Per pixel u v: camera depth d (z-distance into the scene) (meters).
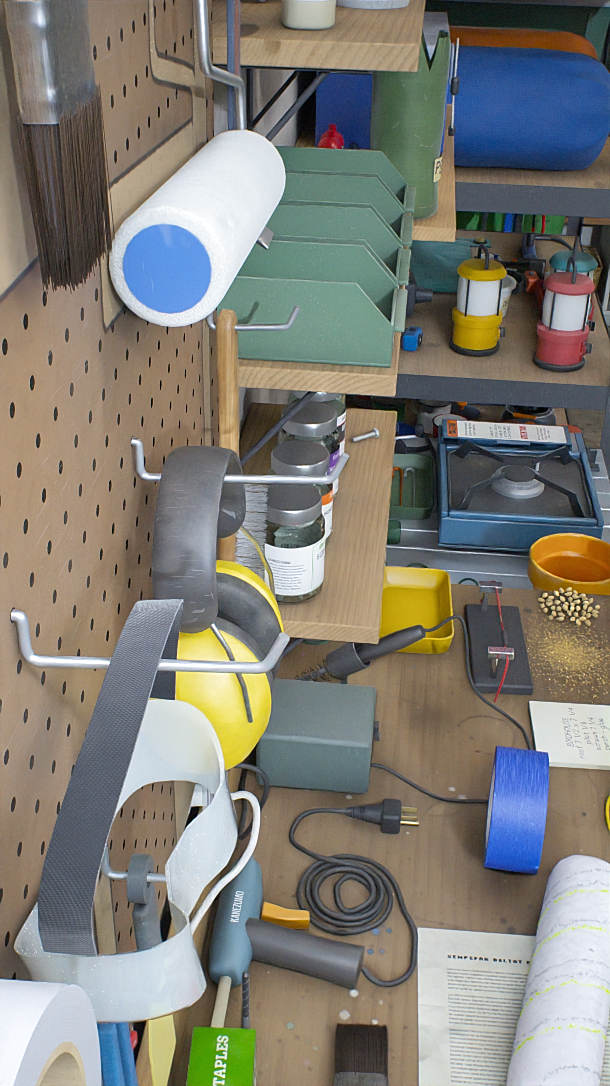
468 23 2.537
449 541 2.018
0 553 0.446
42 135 0.395
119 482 0.629
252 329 0.852
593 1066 0.930
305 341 0.971
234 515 0.727
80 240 0.421
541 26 2.523
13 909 0.495
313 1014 1.031
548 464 2.165
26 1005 0.346
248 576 0.730
